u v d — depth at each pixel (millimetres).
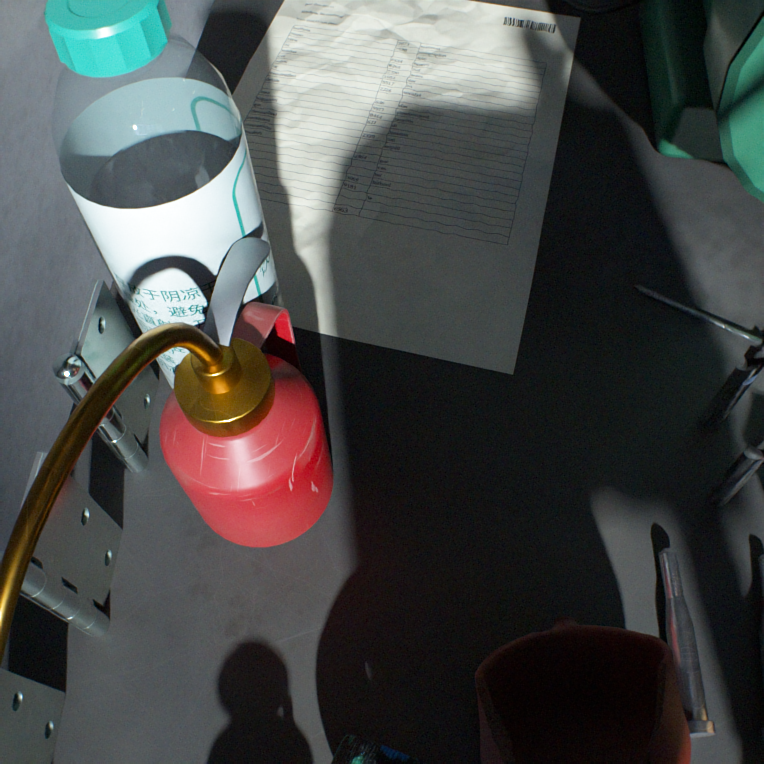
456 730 319
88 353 315
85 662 335
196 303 302
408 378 401
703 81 435
